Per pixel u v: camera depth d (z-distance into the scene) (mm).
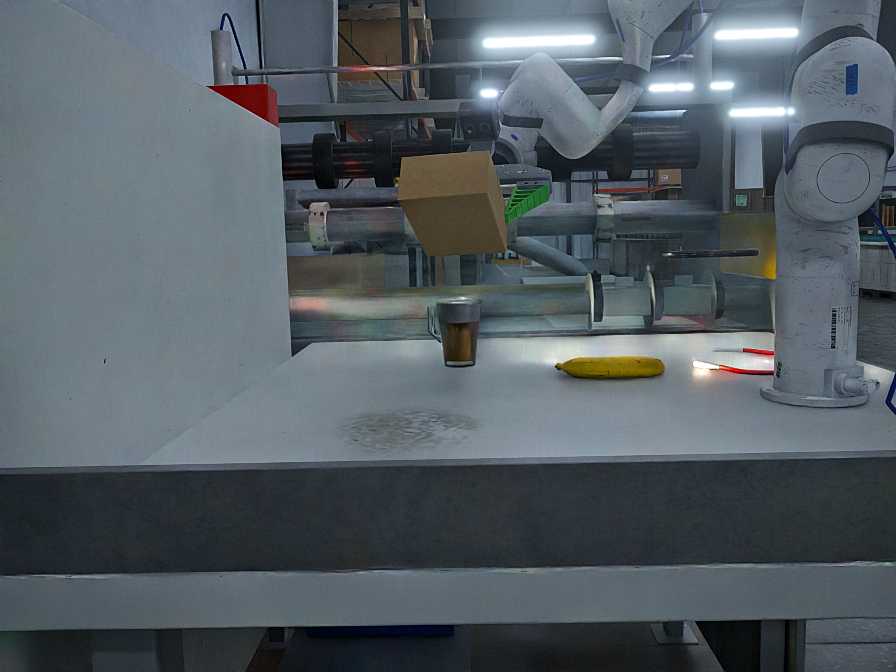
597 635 2479
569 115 1027
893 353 7708
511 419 962
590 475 526
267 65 6771
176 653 622
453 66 2039
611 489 527
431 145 2188
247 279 1239
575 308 1748
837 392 982
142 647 586
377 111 2015
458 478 528
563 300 1746
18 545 542
